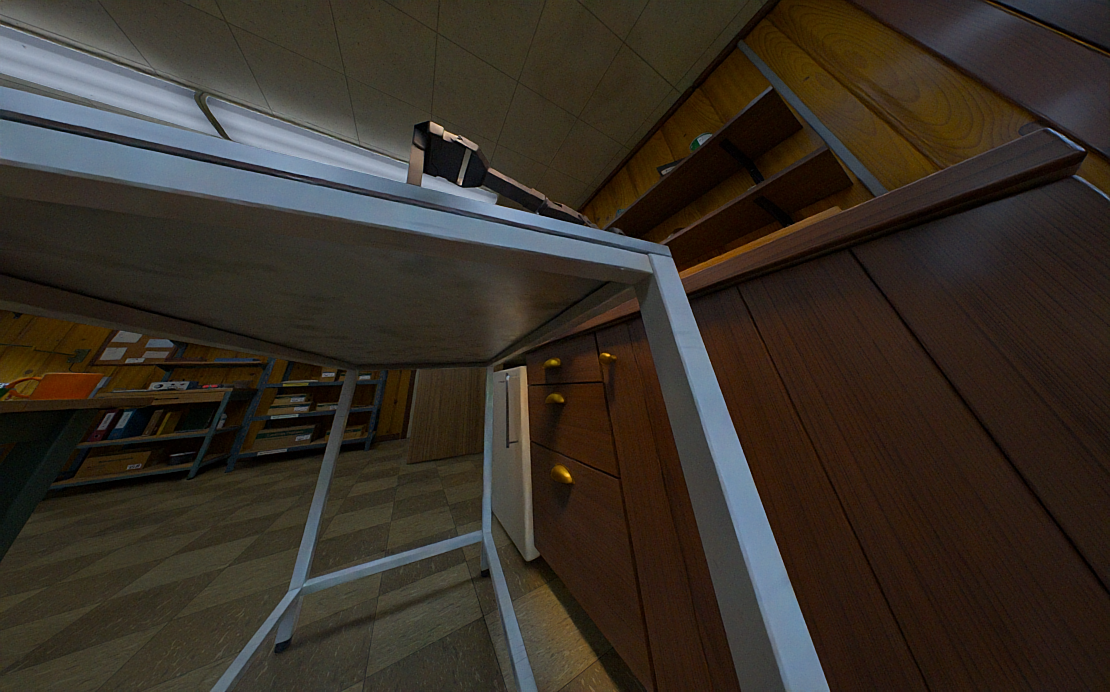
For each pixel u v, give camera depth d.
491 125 1.151
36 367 1.877
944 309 0.195
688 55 0.939
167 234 0.133
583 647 0.496
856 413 0.227
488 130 1.173
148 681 0.480
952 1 0.504
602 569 0.469
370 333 0.381
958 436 0.184
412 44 0.866
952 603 0.178
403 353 0.603
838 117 0.642
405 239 0.119
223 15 0.777
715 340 0.344
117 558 0.877
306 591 0.566
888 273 0.222
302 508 1.186
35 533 1.092
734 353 0.321
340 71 0.928
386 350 0.545
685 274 0.407
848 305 0.240
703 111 0.992
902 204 0.207
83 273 0.167
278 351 0.420
